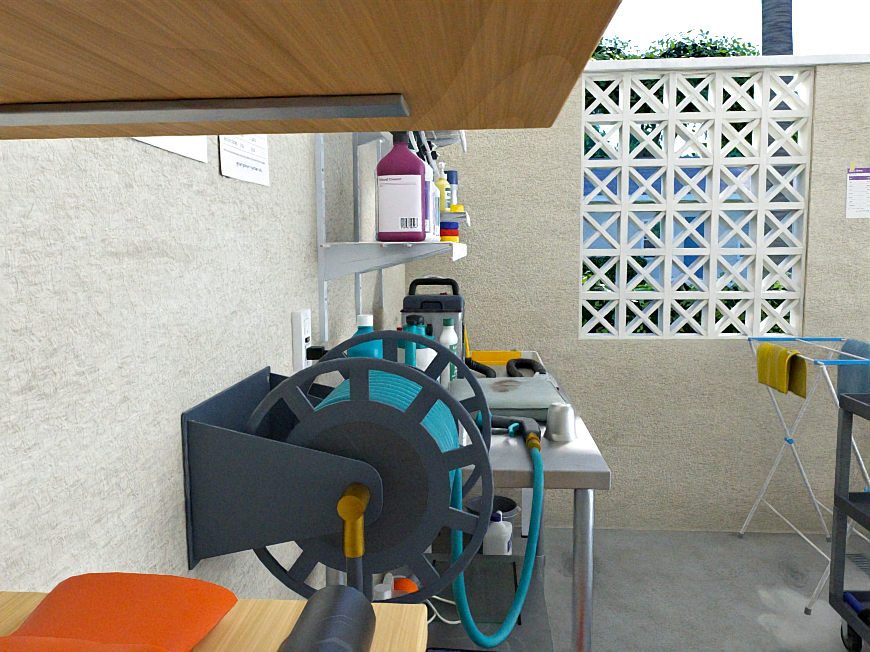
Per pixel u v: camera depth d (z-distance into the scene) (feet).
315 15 0.530
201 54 0.633
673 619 8.120
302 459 2.759
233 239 3.348
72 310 2.040
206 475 2.798
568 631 7.885
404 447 2.797
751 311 10.387
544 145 10.223
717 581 9.029
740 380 10.353
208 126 1.003
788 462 10.423
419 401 2.776
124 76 0.711
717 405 10.417
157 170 2.570
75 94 0.791
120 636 0.942
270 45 0.607
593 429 10.599
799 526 10.508
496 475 4.403
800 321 10.262
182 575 2.781
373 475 2.744
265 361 3.836
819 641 7.645
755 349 10.290
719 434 10.459
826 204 10.003
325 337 5.096
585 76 10.161
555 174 10.254
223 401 3.166
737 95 10.032
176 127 1.009
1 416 1.740
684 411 10.464
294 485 2.773
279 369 4.097
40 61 0.652
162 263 2.610
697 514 10.609
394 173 4.789
